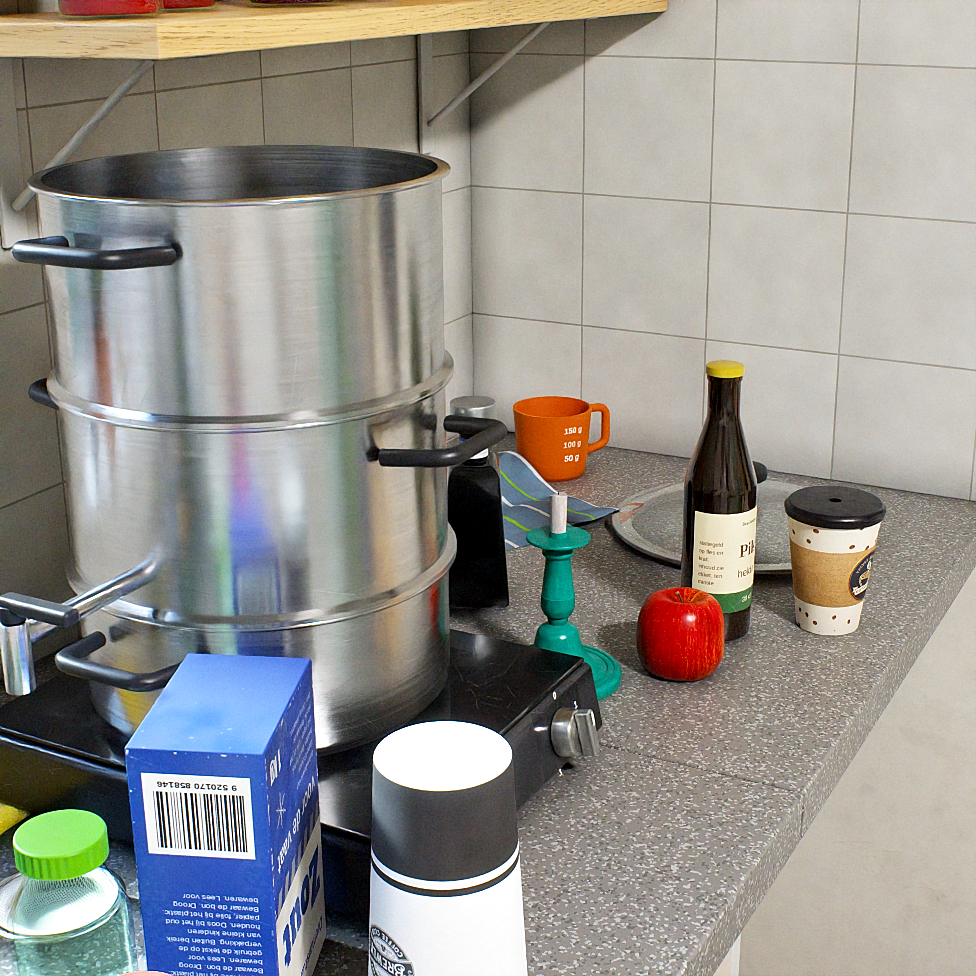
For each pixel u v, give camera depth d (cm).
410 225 92.7
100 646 97.8
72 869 74.2
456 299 181.4
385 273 91.6
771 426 171.4
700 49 162.8
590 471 173.3
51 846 74.5
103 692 100.8
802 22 157.0
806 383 168.0
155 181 107.5
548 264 178.6
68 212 89.7
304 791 84.8
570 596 121.4
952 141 153.4
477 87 176.3
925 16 151.1
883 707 126.3
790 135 161.0
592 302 177.4
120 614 95.8
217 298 87.7
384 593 97.3
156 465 91.7
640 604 138.2
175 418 90.0
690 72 164.1
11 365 120.4
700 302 171.1
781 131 161.3
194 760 76.0
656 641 122.1
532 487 166.8
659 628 121.8
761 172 163.6
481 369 186.9
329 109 153.1
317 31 108.5
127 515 93.8
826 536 127.7
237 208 86.2
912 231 157.9
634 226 172.2
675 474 172.1
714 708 119.2
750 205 165.2
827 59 156.9
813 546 128.7
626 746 113.7
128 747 76.3
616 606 137.8
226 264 87.1
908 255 158.8
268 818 76.9
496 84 175.1
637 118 168.4
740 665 126.3
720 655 123.3
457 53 173.3
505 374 185.5
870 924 184.5
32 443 123.7
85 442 94.6
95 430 93.4
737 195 165.6
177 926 79.4
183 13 109.2
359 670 97.7
